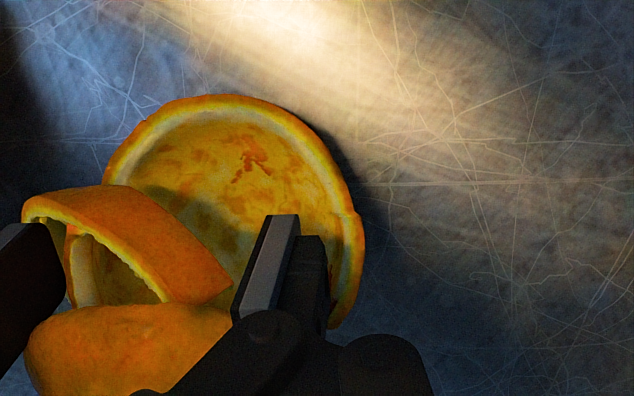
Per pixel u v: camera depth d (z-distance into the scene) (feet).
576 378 0.615
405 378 0.267
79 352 0.394
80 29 0.542
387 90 0.548
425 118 0.553
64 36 0.544
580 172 0.562
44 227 0.462
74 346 0.396
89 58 0.548
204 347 0.394
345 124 0.556
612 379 0.615
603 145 0.555
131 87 0.554
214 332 0.399
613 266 0.584
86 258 0.443
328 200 0.507
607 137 0.553
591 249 0.580
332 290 0.491
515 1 0.526
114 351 0.387
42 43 0.546
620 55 0.534
